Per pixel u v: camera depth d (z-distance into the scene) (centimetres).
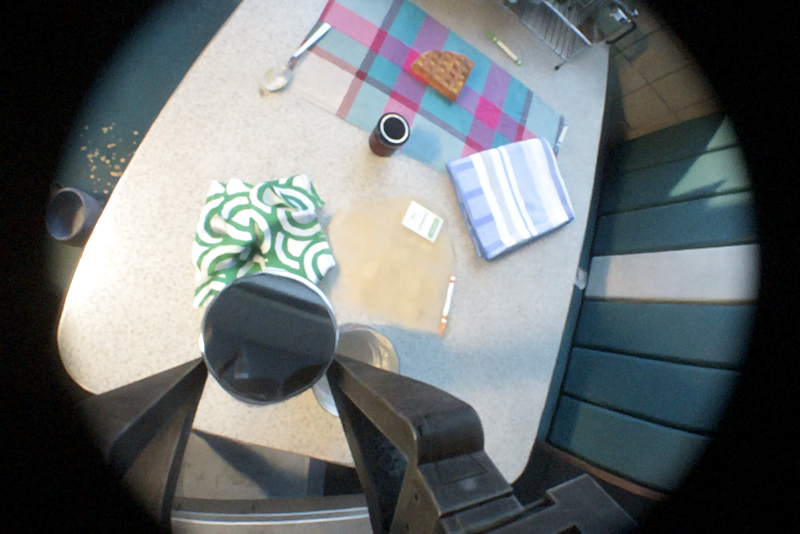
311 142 40.9
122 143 54.7
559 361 94.1
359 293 41.7
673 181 85.0
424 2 50.2
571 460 79.2
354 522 35.8
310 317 11.5
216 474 73.6
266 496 77.7
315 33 41.6
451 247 47.9
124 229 31.7
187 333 33.6
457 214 48.9
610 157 109.6
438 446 7.0
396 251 44.3
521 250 53.5
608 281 93.1
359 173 43.2
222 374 9.5
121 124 54.6
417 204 46.0
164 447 8.3
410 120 46.9
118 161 54.2
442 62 48.3
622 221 96.3
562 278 56.9
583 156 62.6
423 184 47.0
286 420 36.9
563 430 85.9
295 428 37.2
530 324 52.9
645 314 79.4
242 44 38.1
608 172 108.1
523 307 52.6
